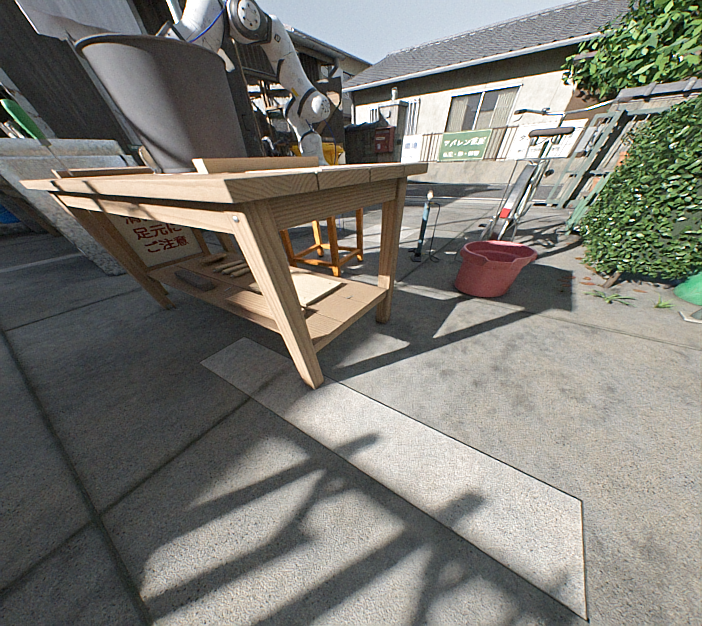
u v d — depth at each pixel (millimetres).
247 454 618
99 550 472
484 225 1833
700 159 834
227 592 419
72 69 1896
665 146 1009
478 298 1247
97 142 1360
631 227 1062
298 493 541
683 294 1156
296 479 565
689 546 444
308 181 336
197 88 514
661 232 1004
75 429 699
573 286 1317
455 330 1025
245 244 375
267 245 375
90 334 1109
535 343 935
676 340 918
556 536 463
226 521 503
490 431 644
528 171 1219
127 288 1531
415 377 814
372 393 765
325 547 463
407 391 766
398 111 3298
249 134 2619
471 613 389
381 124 3490
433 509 506
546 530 471
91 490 562
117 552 470
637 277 1378
